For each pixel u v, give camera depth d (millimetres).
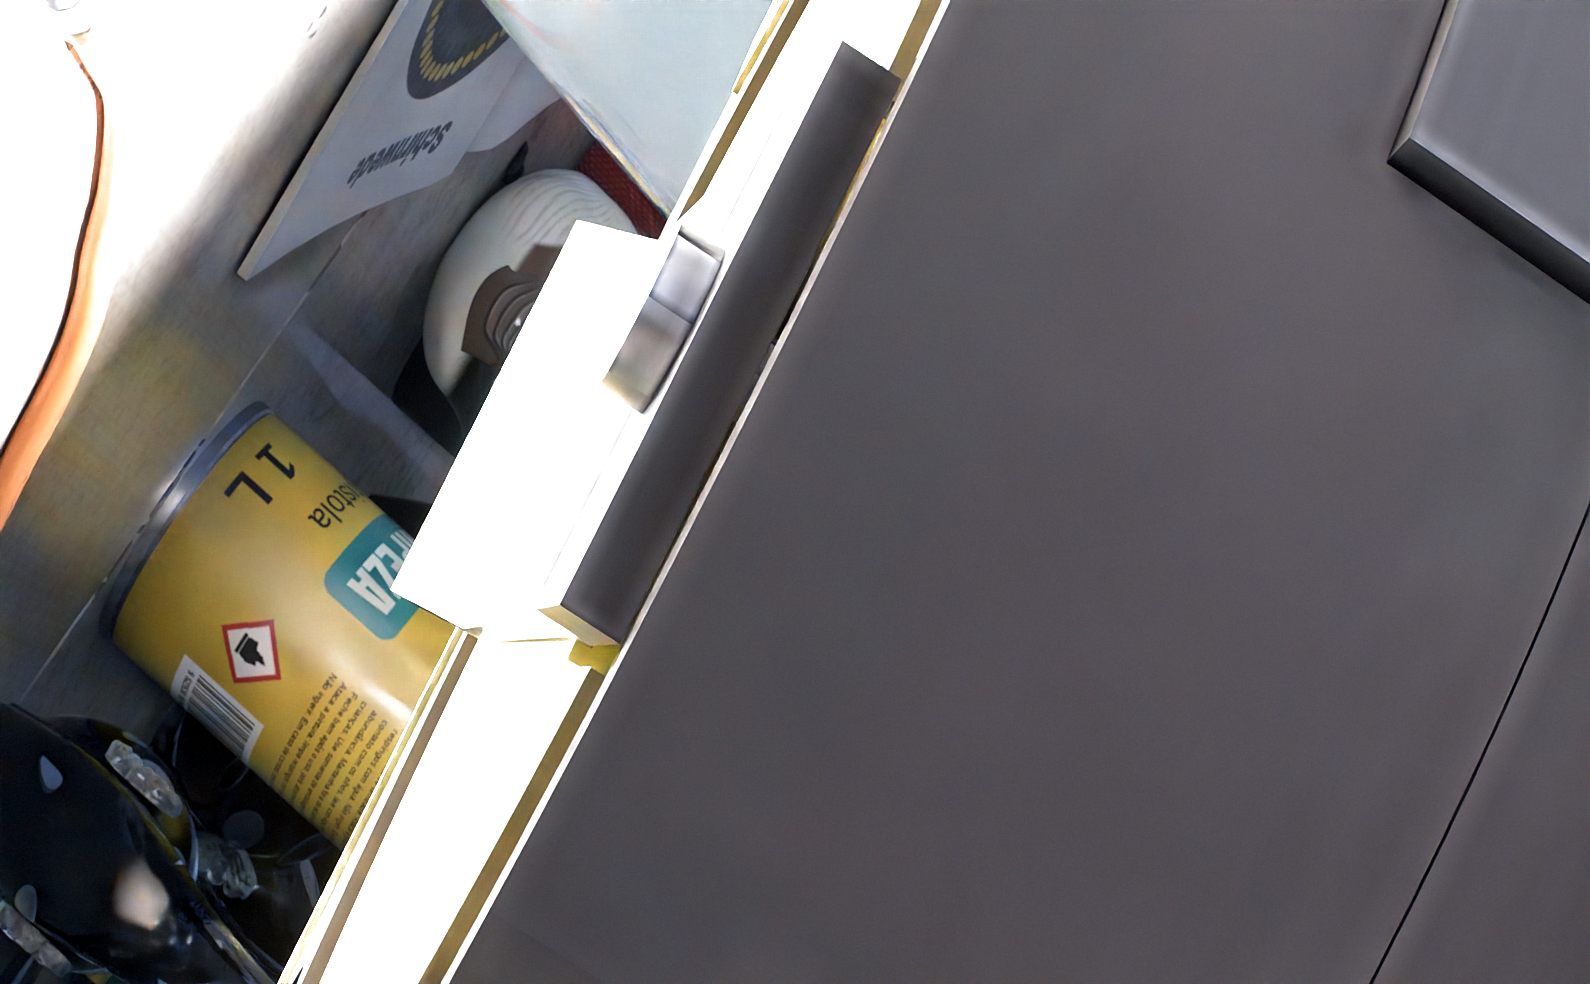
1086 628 109
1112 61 111
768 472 108
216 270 1178
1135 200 110
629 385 114
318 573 1321
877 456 108
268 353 1324
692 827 109
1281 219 111
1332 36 113
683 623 108
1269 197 111
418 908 131
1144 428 109
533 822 110
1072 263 110
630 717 109
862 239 109
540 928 110
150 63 971
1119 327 110
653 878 110
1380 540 110
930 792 109
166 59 981
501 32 1304
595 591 111
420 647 1319
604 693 109
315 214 1232
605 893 110
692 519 109
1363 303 111
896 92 118
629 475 111
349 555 1326
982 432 109
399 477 1755
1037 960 109
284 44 1080
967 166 110
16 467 1075
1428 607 110
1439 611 110
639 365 114
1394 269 111
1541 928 110
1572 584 111
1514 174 112
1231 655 109
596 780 109
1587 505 111
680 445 111
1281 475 110
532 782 118
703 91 613
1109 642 109
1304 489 110
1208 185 111
